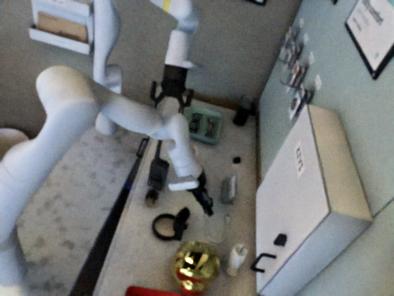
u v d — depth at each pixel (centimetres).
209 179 126.0
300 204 60.1
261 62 154.0
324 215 50.3
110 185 130.4
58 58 160.8
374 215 50.8
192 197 117.5
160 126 80.9
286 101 112.8
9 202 68.9
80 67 163.3
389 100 54.3
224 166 133.4
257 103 170.2
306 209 57.0
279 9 136.7
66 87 56.6
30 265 101.2
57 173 127.4
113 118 72.5
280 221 68.0
